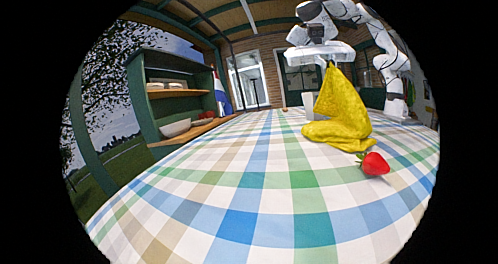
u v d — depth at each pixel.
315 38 0.157
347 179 0.102
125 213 0.081
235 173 0.170
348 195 0.082
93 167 0.184
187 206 0.112
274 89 1.902
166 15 0.345
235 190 0.133
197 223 0.088
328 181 0.111
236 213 0.099
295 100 2.003
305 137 0.255
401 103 0.180
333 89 0.197
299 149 0.205
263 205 0.104
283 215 0.087
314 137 0.213
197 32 0.920
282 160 0.181
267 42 1.454
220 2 0.462
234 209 0.104
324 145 0.197
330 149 0.178
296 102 2.023
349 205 0.071
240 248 0.061
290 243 0.058
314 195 0.099
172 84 0.617
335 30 0.146
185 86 0.894
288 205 0.097
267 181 0.139
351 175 0.105
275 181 0.136
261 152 0.225
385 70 0.190
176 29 0.738
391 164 0.082
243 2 0.288
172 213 0.099
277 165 0.170
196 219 0.093
